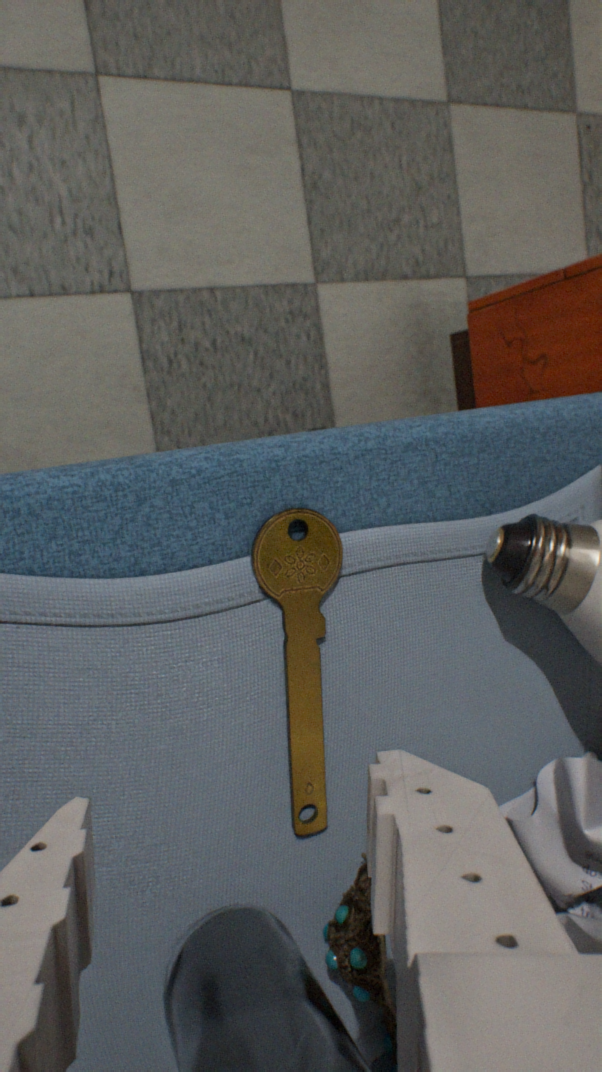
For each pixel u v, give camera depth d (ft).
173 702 0.606
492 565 0.696
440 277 3.929
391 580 0.689
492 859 0.257
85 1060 0.596
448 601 0.720
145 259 3.252
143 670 0.593
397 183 3.772
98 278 3.171
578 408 0.788
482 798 0.305
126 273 3.221
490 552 0.694
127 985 0.607
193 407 3.398
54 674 0.563
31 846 0.274
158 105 3.224
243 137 3.402
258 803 0.647
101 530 0.575
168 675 0.603
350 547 0.668
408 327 3.866
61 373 3.135
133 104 3.178
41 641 0.557
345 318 3.702
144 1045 0.617
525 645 0.767
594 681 0.816
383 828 0.292
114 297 3.207
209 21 3.293
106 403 3.227
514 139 4.072
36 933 0.224
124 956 0.604
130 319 3.244
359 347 3.748
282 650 0.646
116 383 3.239
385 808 0.295
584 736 0.815
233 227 3.414
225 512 0.618
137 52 3.168
